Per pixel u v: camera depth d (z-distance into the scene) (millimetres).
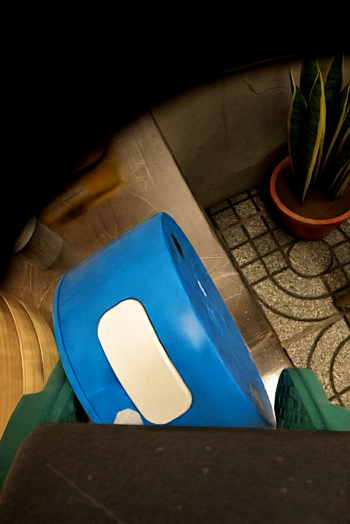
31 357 215
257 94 538
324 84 484
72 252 255
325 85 489
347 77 585
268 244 985
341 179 711
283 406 121
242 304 298
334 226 855
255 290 992
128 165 256
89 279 78
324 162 704
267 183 962
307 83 443
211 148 661
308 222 813
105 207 257
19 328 201
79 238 255
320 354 1049
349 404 1080
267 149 784
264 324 304
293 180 771
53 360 252
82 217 252
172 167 267
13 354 189
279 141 770
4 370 177
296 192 816
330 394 1066
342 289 1044
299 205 821
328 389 1063
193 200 277
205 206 914
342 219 830
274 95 566
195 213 279
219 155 707
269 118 649
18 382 196
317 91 394
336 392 1069
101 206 256
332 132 604
